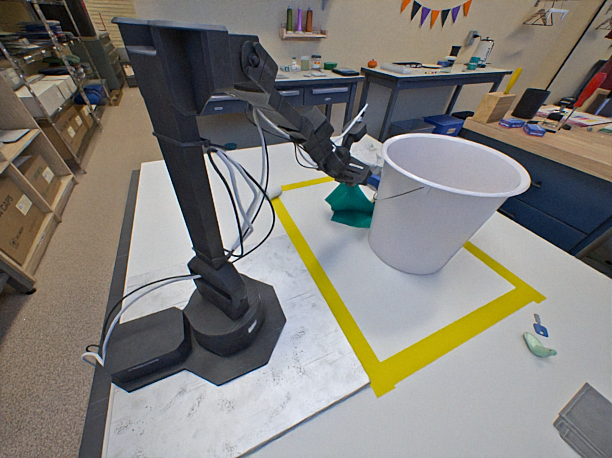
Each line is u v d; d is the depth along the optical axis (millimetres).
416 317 493
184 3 1409
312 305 490
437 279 569
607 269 1013
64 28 3269
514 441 350
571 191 773
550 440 352
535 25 2696
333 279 558
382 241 573
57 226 1704
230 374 382
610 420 370
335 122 2377
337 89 1716
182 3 1406
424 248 504
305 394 373
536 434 357
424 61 2370
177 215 715
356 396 385
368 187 876
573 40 2880
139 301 483
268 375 391
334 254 618
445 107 2914
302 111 2154
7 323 1170
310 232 679
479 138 977
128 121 3388
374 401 381
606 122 967
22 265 1316
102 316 1214
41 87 2056
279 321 452
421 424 361
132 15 6783
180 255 597
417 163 616
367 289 540
